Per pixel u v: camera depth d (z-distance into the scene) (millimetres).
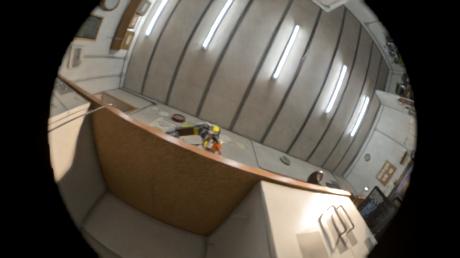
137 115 1475
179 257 402
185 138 1568
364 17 968
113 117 319
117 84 1806
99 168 416
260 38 1779
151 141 350
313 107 2222
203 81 2075
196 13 1570
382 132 1891
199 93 2152
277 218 262
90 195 319
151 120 1549
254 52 1882
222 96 2174
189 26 1674
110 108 317
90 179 334
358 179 2327
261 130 2402
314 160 2687
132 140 351
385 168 1505
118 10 769
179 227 565
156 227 506
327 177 2356
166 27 1641
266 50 1875
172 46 1809
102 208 370
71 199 173
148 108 1797
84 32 474
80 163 266
